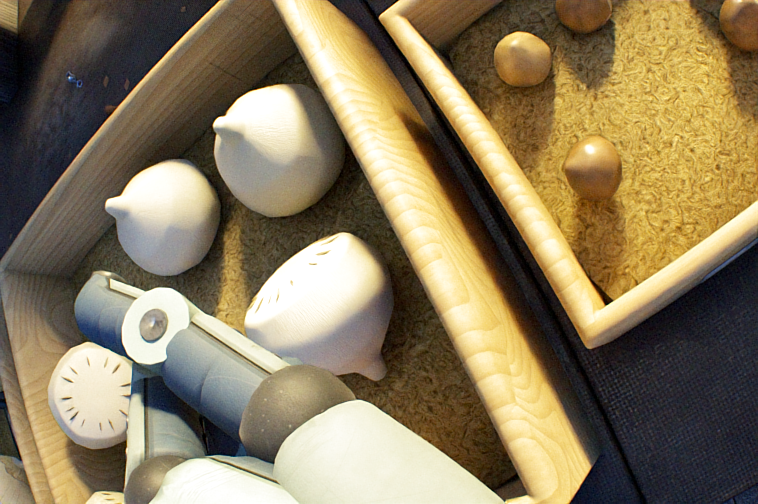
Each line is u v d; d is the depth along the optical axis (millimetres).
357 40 260
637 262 194
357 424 76
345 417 77
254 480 74
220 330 91
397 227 178
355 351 194
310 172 223
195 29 236
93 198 299
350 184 246
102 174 286
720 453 192
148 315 94
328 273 189
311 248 209
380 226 238
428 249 173
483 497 70
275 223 261
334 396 83
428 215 187
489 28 231
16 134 490
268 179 221
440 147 267
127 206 244
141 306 95
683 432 201
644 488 206
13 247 301
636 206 194
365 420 78
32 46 505
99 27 433
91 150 267
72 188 282
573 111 208
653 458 206
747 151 175
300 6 211
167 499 70
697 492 194
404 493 67
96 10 442
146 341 92
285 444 76
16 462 325
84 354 271
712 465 193
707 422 197
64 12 477
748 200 176
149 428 87
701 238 184
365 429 76
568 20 200
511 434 153
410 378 223
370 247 210
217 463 77
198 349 89
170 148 296
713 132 181
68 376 263
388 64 286
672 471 201
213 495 69
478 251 215
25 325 304
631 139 197
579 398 225
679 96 188
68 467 277
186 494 70
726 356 197
